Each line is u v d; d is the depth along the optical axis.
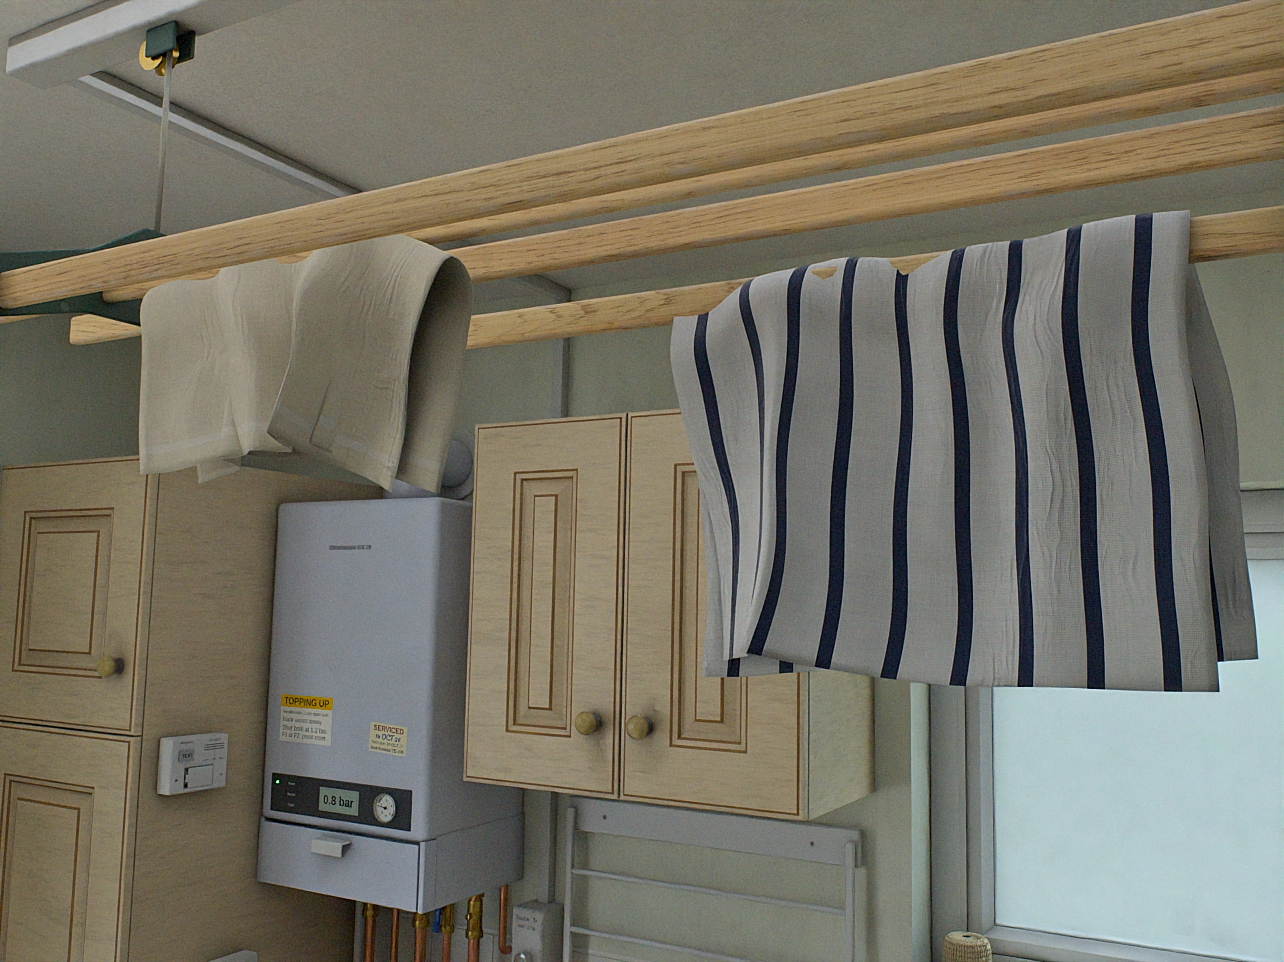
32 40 1.233
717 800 1.618
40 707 1.998
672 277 2.120
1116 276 0.802
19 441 2.177
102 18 1.172
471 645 1.863
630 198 0.782
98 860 1.878
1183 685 0.758
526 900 2.134
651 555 1.713
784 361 0.899
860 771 1.768
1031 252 0.834
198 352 0.994
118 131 1.512
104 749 1.900
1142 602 0.771
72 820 1.923
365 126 1.483
